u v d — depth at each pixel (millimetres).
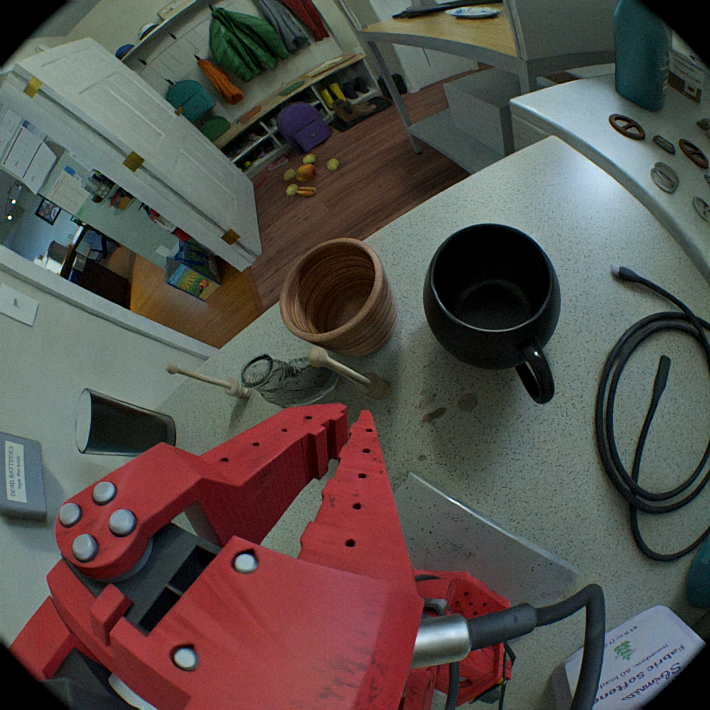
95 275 2367
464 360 209
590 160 240
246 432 81
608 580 136
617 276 207
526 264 220
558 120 265
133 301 2574
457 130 1208
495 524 192
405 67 1567
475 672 97
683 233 167
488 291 254
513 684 125
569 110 260
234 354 367
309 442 85
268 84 1772
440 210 306
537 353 160
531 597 153
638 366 182
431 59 1542
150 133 1024
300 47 1504
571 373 211
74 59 384
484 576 177
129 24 637
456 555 192
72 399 393
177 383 708
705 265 150
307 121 1785
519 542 176
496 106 821
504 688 124
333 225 1631
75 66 417
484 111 909
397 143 1656
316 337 215
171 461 52
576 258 230
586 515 171
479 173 299
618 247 211
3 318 272
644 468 156
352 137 1861
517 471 209
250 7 1025
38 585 136
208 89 1576
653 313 182
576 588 149
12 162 549
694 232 156
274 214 1897
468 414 240
